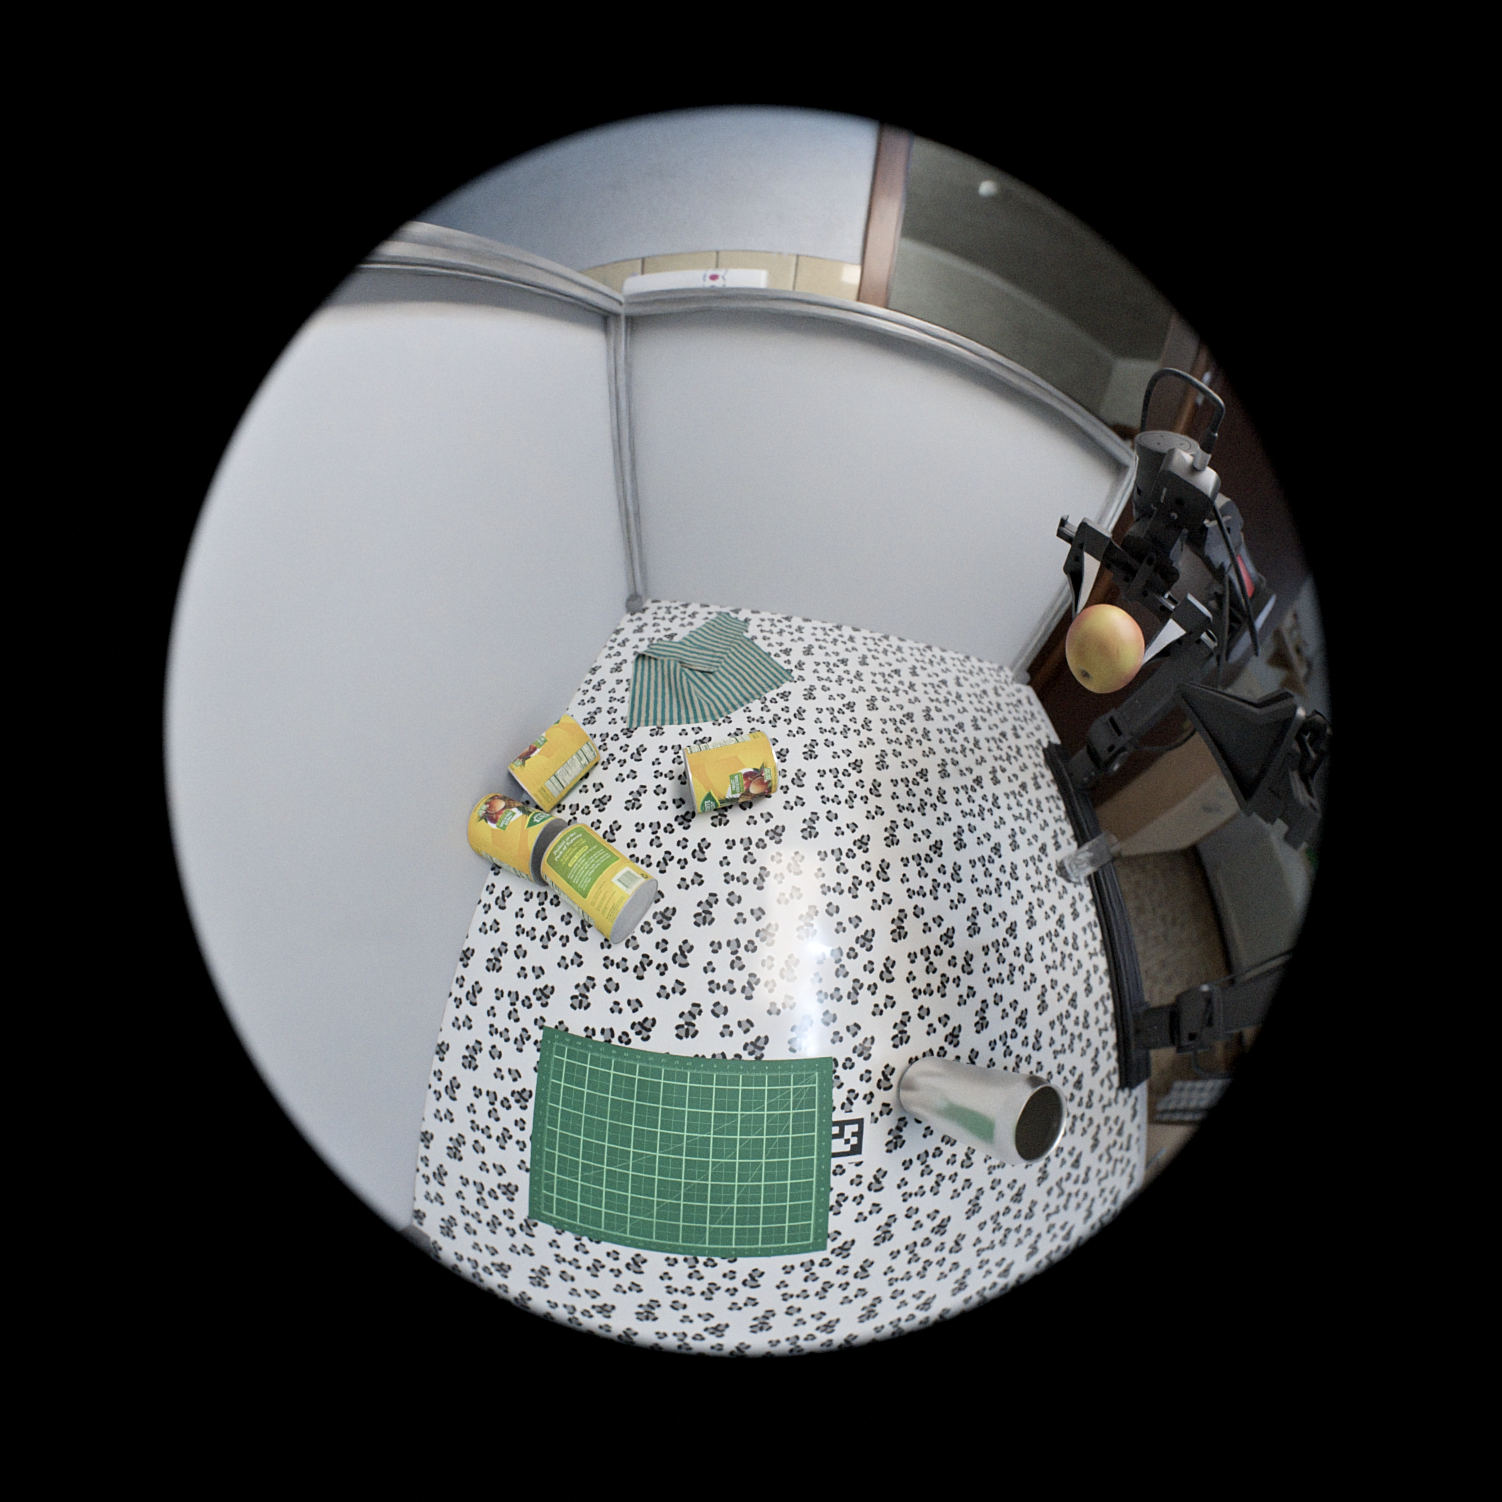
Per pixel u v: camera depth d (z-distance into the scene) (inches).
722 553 23.57
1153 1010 6.01
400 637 6.89
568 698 18.90
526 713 14.81
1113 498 12.19
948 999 10.52
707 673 21.65
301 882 3.38
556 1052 8.26
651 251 10.39
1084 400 38.96
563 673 17.89
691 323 11.53
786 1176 6.13
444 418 5.60
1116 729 13.10
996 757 19.39
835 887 13.82
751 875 13.96
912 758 18.74
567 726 14.41
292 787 3.46
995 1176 4.73
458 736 10.24
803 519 20.86
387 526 5.30
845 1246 3.85
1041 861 14.60
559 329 8.04
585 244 8.94
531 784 12.70
